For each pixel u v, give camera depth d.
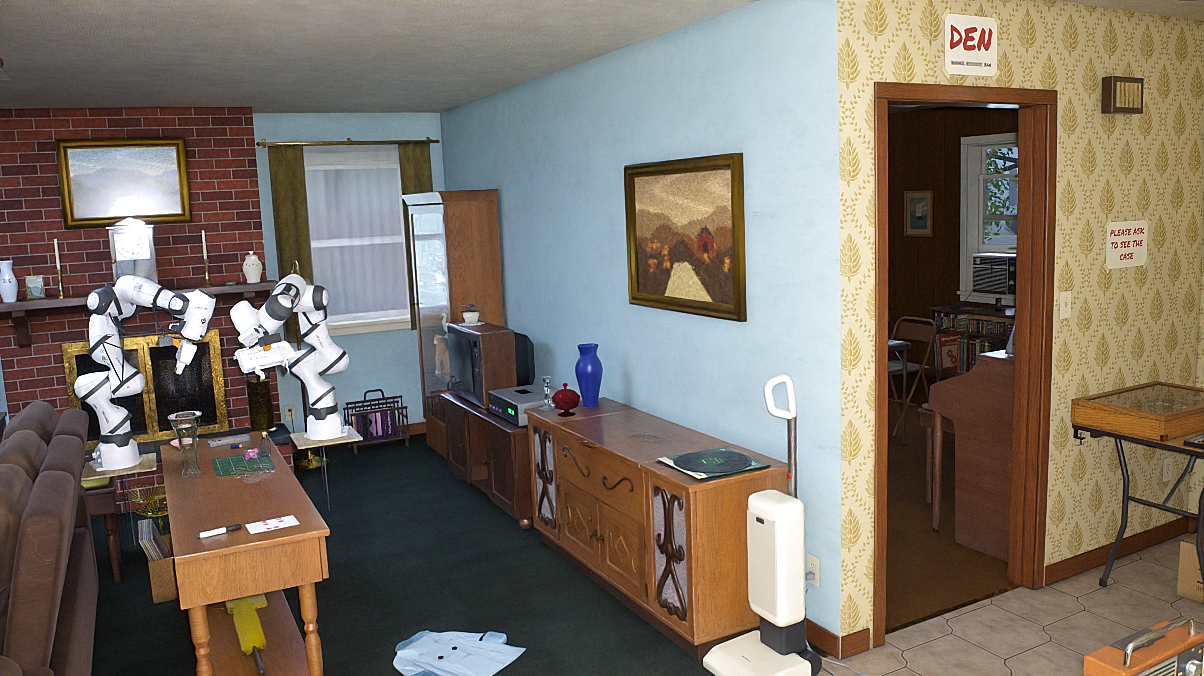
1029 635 3.461
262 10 3.171
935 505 4.544
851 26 3.071
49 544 2.427
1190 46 3.987
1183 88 3.992
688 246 3.984
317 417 3.934
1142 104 3.774
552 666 3.411
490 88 5.613
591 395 4.562
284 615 3.469
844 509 3.293
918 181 8.355
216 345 5.898
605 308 4.778
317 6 3.160
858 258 3.194
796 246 3.357
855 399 3.259
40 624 2.433
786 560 3.160
